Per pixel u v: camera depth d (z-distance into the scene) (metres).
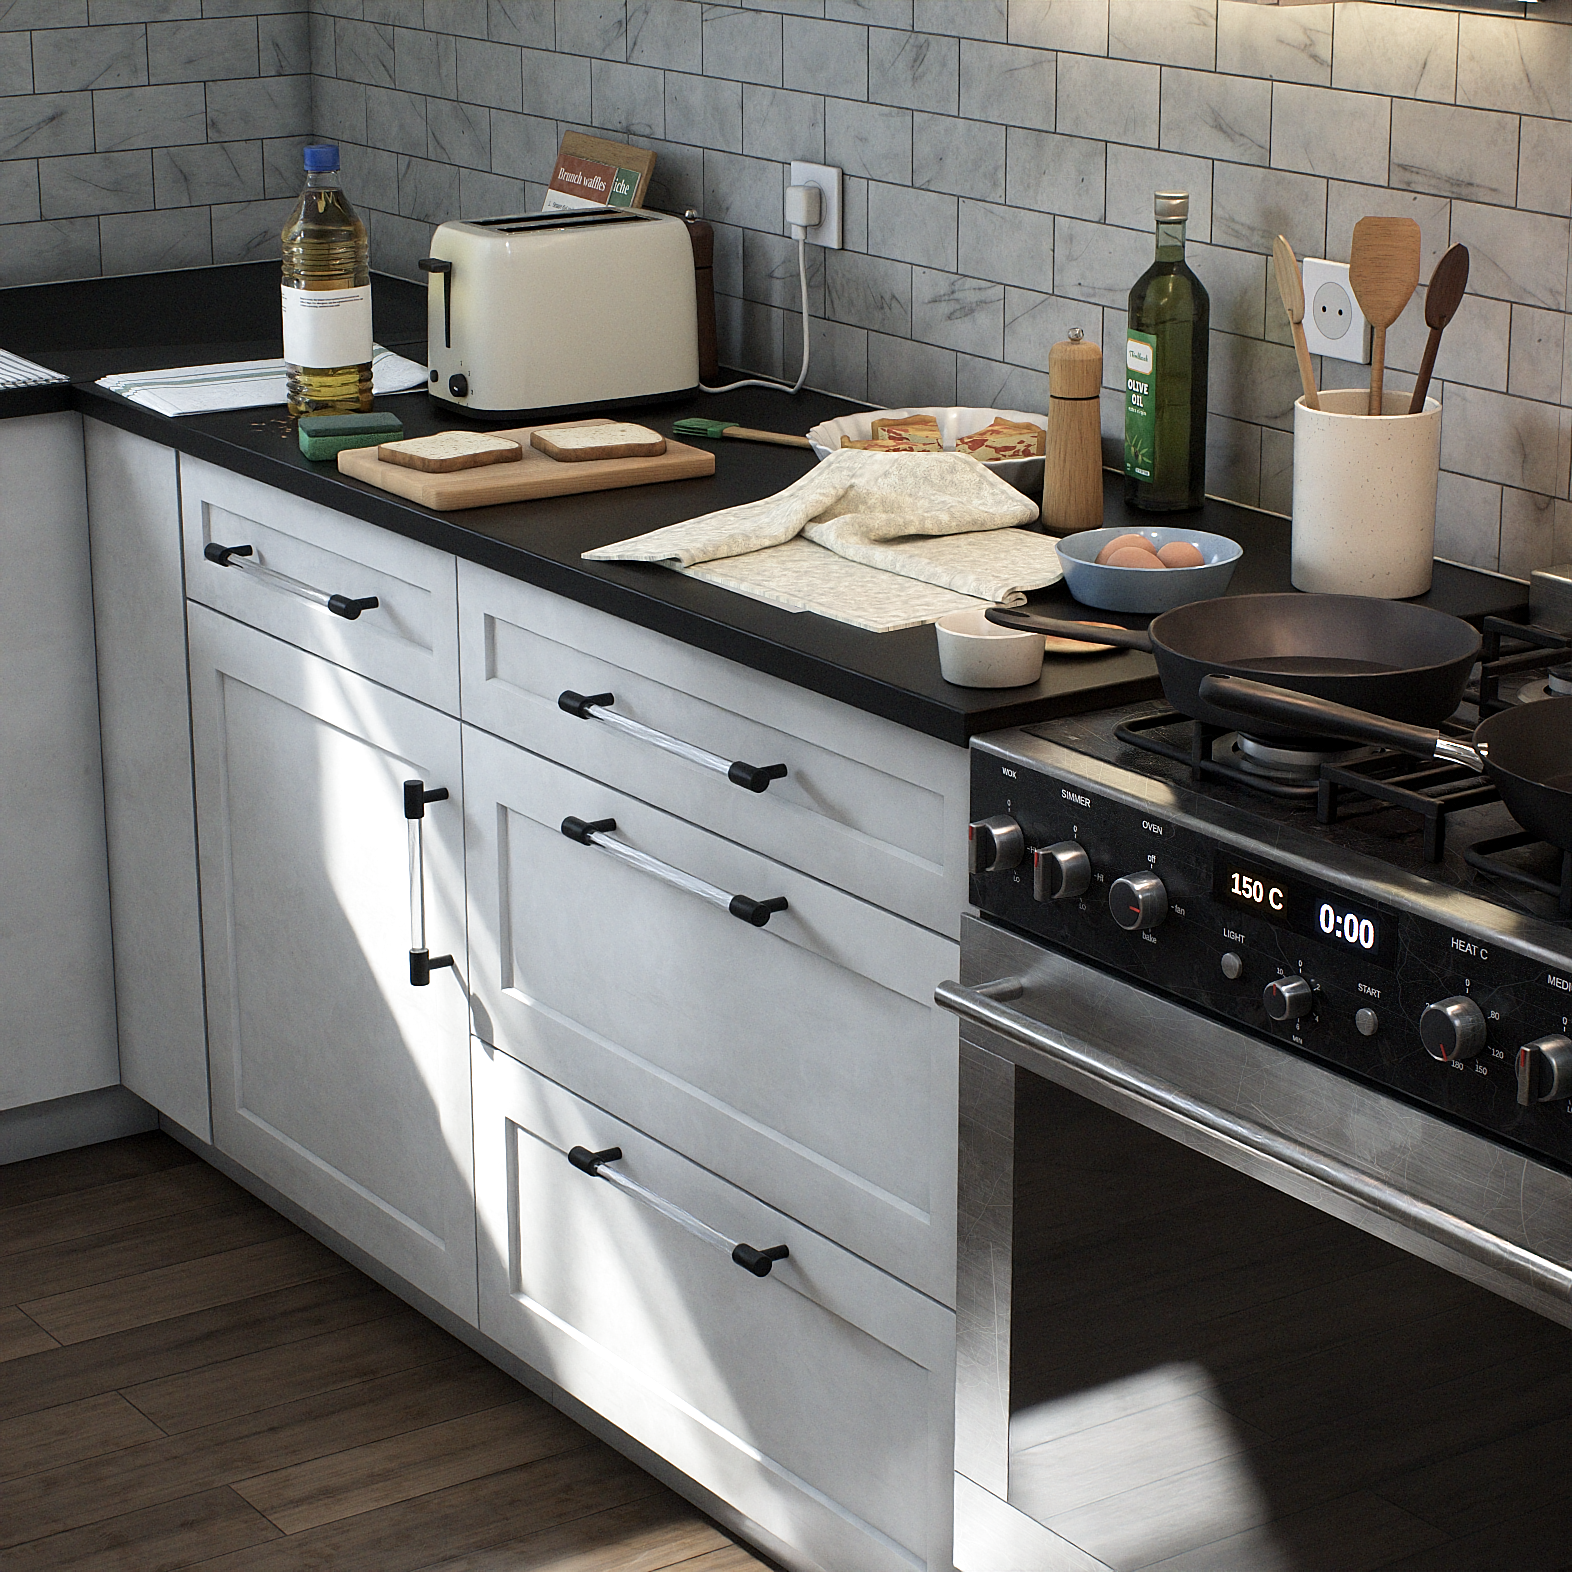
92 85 4.730
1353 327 3.345
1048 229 3.693
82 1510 3.607
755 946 3.216
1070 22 3.613
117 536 4.149
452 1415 3.800
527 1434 3.759
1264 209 3.430
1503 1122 2.441
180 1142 4.487
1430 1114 2.495
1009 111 3.712
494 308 3.860
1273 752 2.750
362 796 3.777
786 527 3.358
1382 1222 2.547
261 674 3.905
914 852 2.999
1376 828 2.624
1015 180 3.722
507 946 3.577
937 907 2.973
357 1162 3.925
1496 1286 2.464
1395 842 2.593
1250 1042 2.631
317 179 4.926
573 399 3.917
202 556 3.976
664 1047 3.370
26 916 4.276
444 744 3.601
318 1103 3.979
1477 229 3.213
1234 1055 2.648
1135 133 3.561
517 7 4.443
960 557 3.313
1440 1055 2.444
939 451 3.660
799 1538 3.304
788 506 3.401
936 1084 3.014
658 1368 3.474
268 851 3.978
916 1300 3.089
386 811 3.739
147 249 4.825
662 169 4.243
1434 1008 2.442
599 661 3.352
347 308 3.896
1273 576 3.265
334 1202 3.970
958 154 3.791
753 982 3.229
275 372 4.153
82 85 4.723
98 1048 4.367
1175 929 2.689
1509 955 2.412
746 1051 3.256
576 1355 3.586
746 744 3.176
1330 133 3.342
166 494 4.027
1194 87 3.481
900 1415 3.151
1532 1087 2.370
